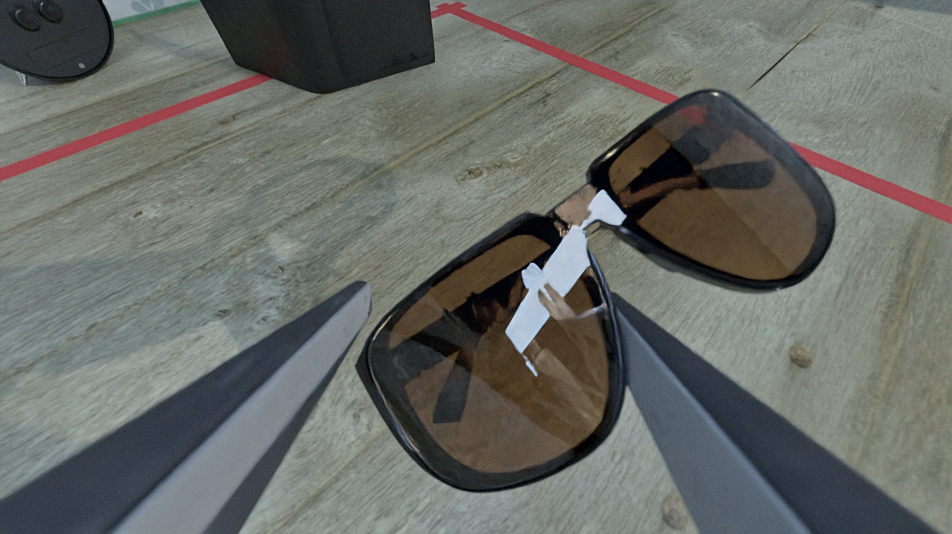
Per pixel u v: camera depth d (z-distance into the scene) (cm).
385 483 13.4
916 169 23.9
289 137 26.3
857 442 14.2
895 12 39.5
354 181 23.4
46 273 19.2
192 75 31.8
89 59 31.5
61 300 18.2
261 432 5.3
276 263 19.5
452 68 32.4
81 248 20.2
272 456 5.6
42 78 29.1
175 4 40.4
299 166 24.3
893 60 32.9
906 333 16.9
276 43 27.1
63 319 17.6
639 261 19.5
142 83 31.0
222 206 22.1
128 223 21.3
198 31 37.2
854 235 20.5
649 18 38.8
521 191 22.8
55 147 25.7
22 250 20.1
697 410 5.3
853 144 25.5
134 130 26.9
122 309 17.9
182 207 22.1
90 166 24.4
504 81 31.0
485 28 37.4
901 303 17.9
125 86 30.7
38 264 19.5
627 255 19.8
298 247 20.2
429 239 20.5
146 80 31.3
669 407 6.1
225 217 21.6
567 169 24.1
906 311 17.6
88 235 20.8
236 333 17.1
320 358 7.2
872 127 26.7
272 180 23.5
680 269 8.3
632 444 14.2
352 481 13.5
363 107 28.6
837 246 20.1
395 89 30.2
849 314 17.6
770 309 17.7
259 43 28.3
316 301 18.1
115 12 37.6
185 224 21.2
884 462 13.8
